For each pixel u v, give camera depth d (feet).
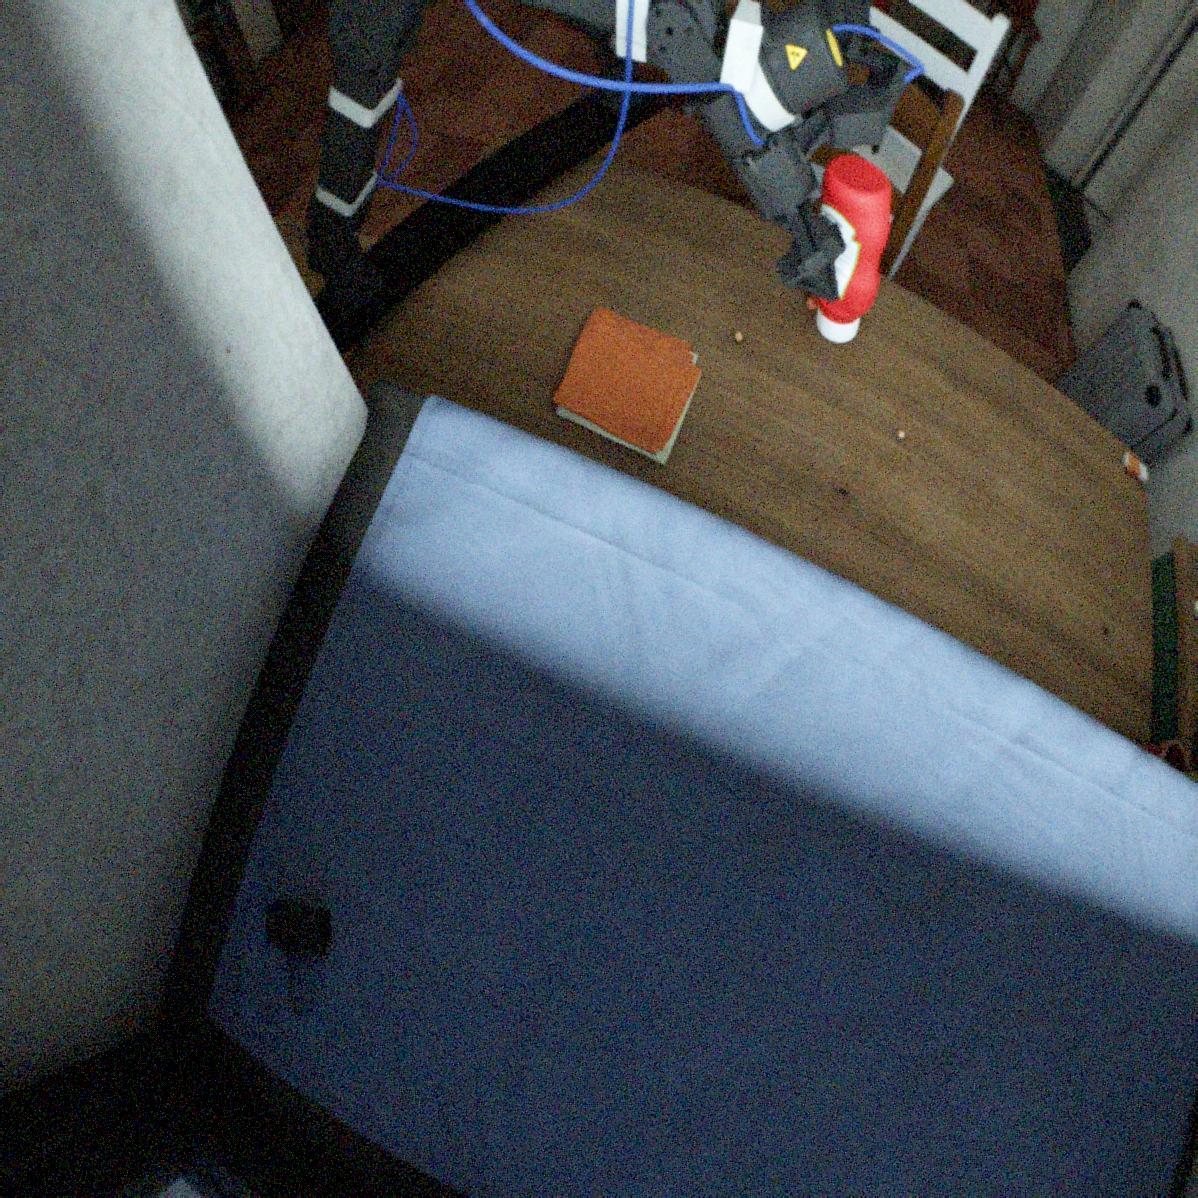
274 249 0.634
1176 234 3.677
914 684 0.945
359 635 0.927
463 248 2.274
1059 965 0.809
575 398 2.021
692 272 2.289
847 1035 0.787
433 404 1.037
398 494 0.996
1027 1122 0.726
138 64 0.323
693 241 2.342
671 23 0.884
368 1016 0.767
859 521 2.018
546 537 0.986
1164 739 1.845
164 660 0.650
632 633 0.949
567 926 0.825
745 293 2.274
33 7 0.201
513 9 6.913
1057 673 1.901
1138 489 2.185
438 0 7.039
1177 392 3.401
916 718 0.931
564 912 0.831
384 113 1.356
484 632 0.939
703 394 2.123
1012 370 2.293
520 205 2.365
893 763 0.909
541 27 6.740
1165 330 3.615
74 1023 0.513
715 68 0.946
